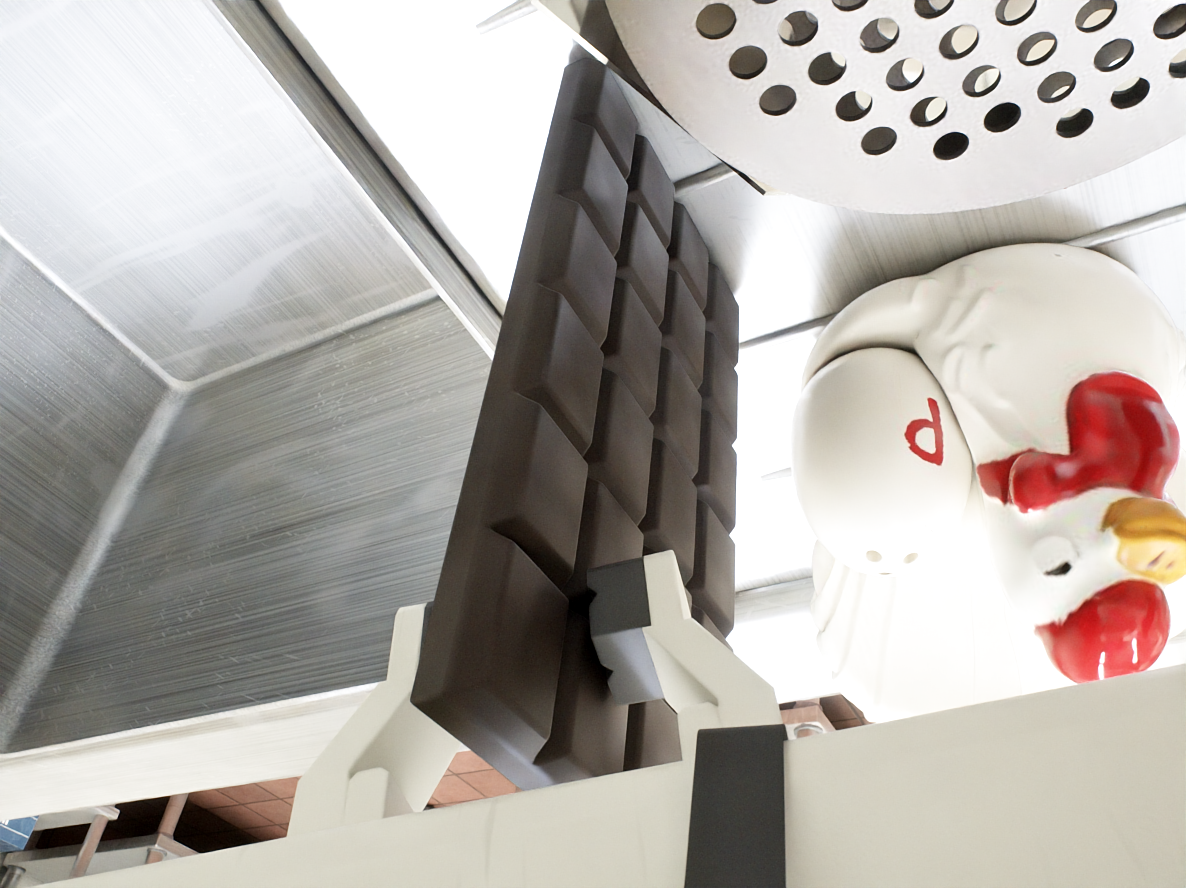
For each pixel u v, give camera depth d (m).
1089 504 0.230
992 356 0.257
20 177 0.654
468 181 0.283
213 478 0.688
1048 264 0.264
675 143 0.268
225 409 0.742
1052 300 0.256
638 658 0.160
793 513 0.379
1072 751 0.115
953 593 0.308
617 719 0.169
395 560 0.539
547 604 0.158
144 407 0.763
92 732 0.578
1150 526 0.217
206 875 0.129
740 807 0.116
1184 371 0.279
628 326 0.218
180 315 0.732
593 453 0.192
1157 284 0.286
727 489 0.249
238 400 0.741
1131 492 0.231
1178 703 0.116
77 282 0.718
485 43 0.252
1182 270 0.281
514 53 0.254
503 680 0.142
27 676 0.637
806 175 0.190
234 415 0.729
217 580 0.610
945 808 0.113
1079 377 0.246
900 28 0.166
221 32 0.564
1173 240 0.274
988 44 0.169
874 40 0.179
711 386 0.259
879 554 0.260
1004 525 0.245
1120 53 0.176
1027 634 0.305
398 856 0.124
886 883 0.109
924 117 0.189
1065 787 0.112
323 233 0.663
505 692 0.142
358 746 0.149
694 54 0.169
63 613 0.666
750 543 0.395
